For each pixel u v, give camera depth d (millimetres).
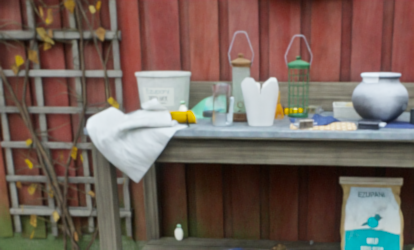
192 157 1881
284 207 2487
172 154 1884
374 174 2410
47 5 2343
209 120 2040
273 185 2465
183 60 2371
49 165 2480
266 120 1886
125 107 2431
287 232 2518
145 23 2344
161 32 2329
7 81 2395
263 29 2307
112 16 2302
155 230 2486
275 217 2504
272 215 2503
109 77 2420
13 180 2531
